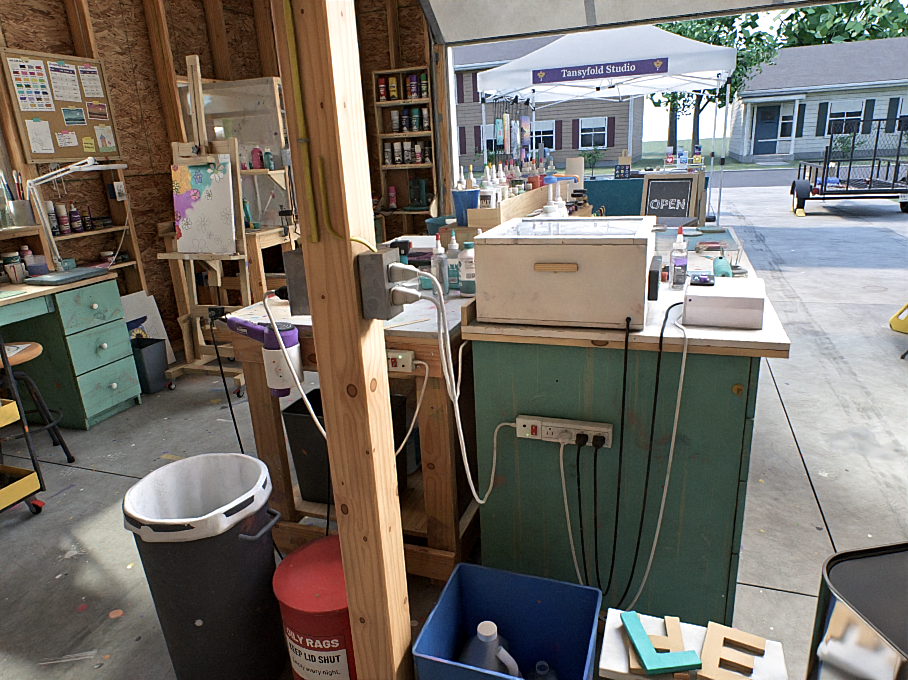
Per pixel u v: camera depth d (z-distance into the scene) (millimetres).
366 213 975
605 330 1413
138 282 4074
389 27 5061
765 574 1873
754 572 1884
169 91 4252
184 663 1463
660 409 1424
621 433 1434
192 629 1415
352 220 934
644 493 1464
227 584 1404
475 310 1563
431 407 1645
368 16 5232
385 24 5204
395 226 5744
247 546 1422
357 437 1039
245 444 2910
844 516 2131
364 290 964
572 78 6949
